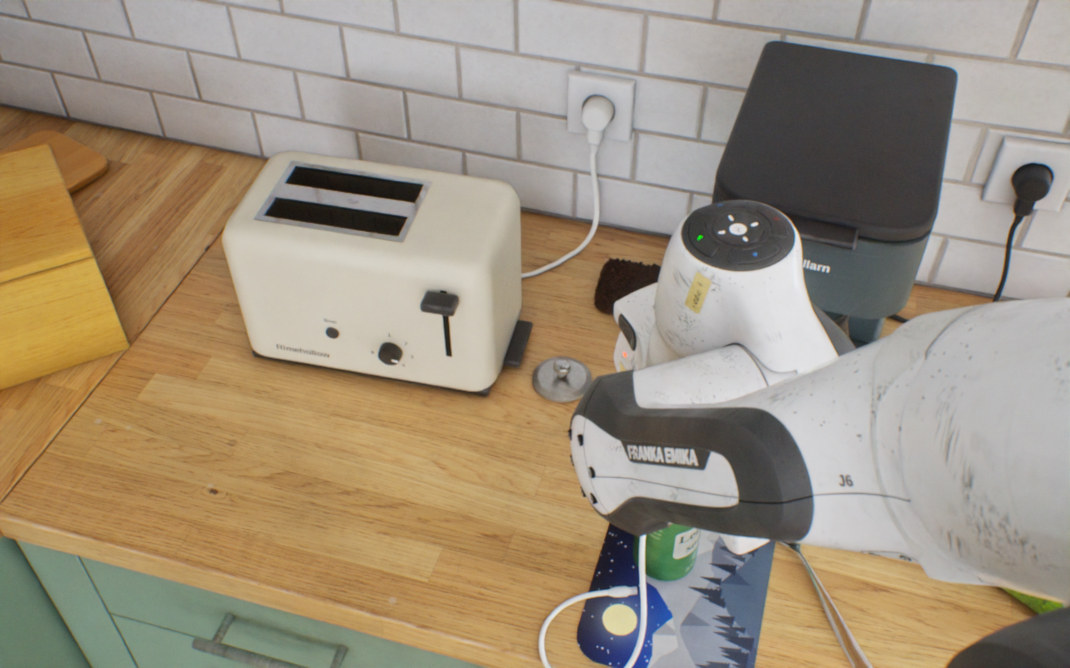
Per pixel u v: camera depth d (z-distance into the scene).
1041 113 1.129
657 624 0.996
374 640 1.077
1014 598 1.019
